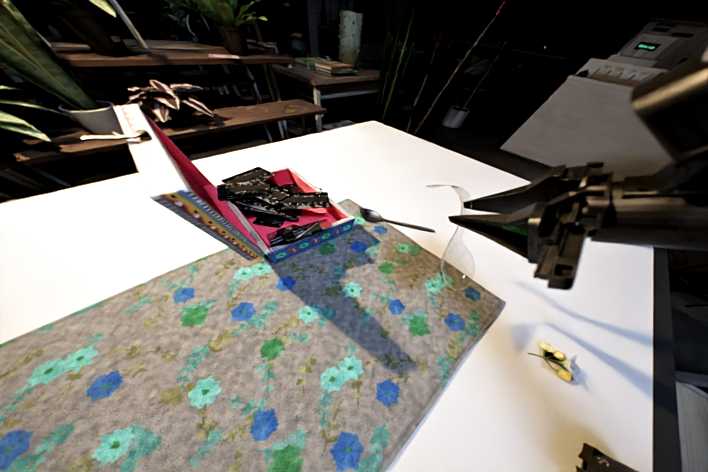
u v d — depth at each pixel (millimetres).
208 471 177
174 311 261
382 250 363
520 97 4092
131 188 411
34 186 895
